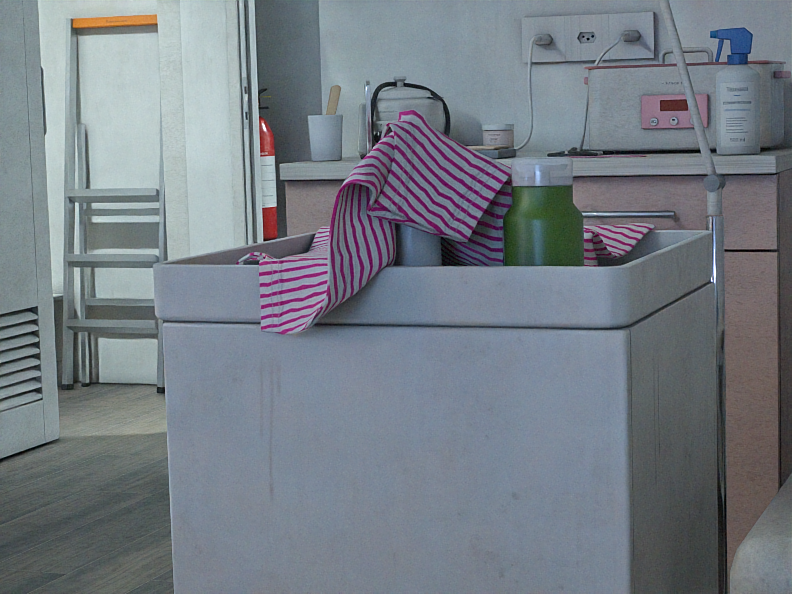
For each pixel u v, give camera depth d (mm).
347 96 3701
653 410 1419
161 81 6144
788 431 3130
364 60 3679
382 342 1399
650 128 3207
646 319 1393
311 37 6427
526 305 1354
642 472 1385
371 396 1407
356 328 1406
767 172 2972
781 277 3034
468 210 1413
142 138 6363
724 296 2737
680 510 1522
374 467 1413
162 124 6161
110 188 6279
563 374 1350
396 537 1413
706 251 1618
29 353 5246
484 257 1465
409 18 3635
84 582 3777
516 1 3553
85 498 4596
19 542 4146
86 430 5574
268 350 1434
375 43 3667
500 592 1387
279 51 6477
